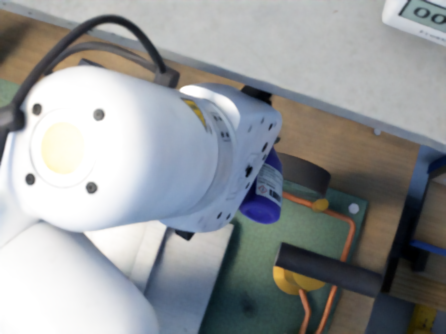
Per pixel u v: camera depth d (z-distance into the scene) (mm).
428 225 1190
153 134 293
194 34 415
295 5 418
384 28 416
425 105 409
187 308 849
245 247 891
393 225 908
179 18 416
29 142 296
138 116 289
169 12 417
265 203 545
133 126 286
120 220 301
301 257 626
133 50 943
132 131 286
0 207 308
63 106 291
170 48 413
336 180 917
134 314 310
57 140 291
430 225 1190
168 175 312
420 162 1266
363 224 908
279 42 414
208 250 860
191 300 851
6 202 308
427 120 407
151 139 291
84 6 417
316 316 878
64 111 291
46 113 293
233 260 888
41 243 310
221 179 394
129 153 285
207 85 438
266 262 888
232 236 893
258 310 879
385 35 416
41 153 294
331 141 925
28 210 308
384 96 410
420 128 407
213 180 381
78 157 288
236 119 420
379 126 420
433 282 1558
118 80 295
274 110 482
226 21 416
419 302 1554
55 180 292
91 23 315
